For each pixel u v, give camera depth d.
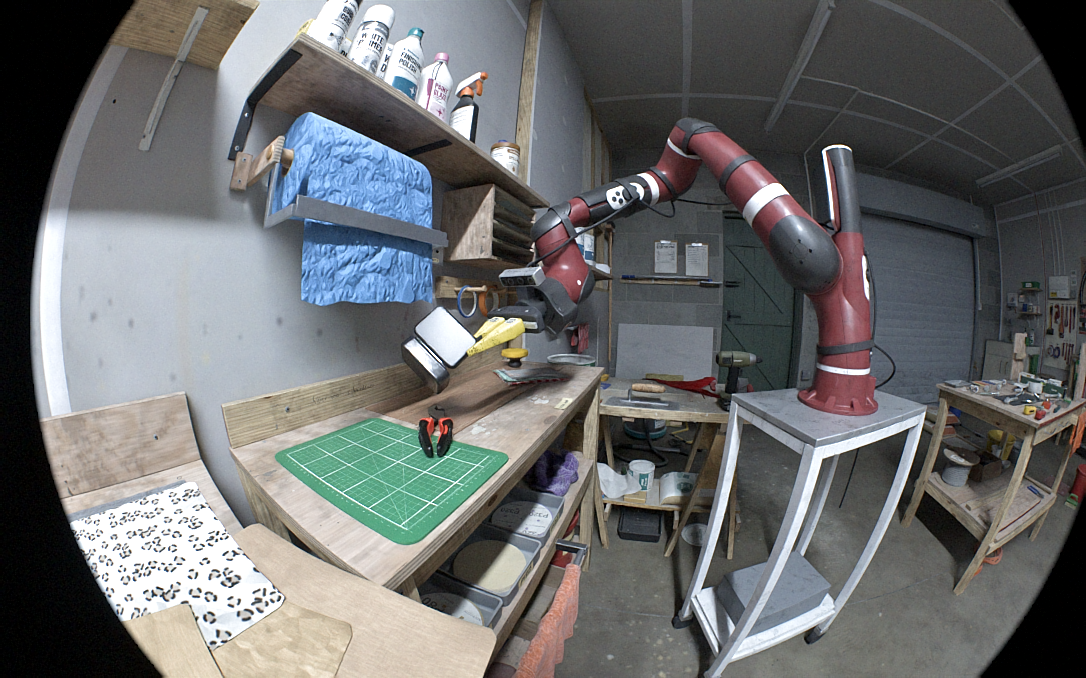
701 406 1.121
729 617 0.605
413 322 0.735
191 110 0.160
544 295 0.573
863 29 0.748
